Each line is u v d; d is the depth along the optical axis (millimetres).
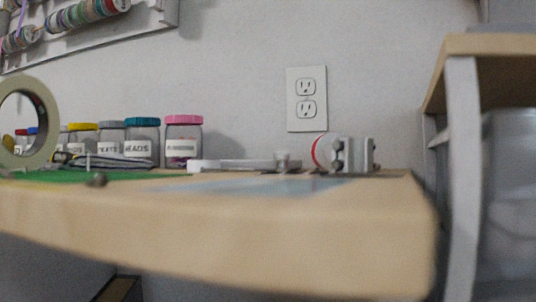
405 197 154
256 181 286
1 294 489
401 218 110
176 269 141
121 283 568
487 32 217
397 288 109
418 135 562
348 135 607
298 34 643
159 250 144
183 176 376
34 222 178
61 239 168
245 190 205
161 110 749
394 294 110
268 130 660
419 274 107
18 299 521
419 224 108
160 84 752
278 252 125
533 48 187
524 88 291
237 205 141
